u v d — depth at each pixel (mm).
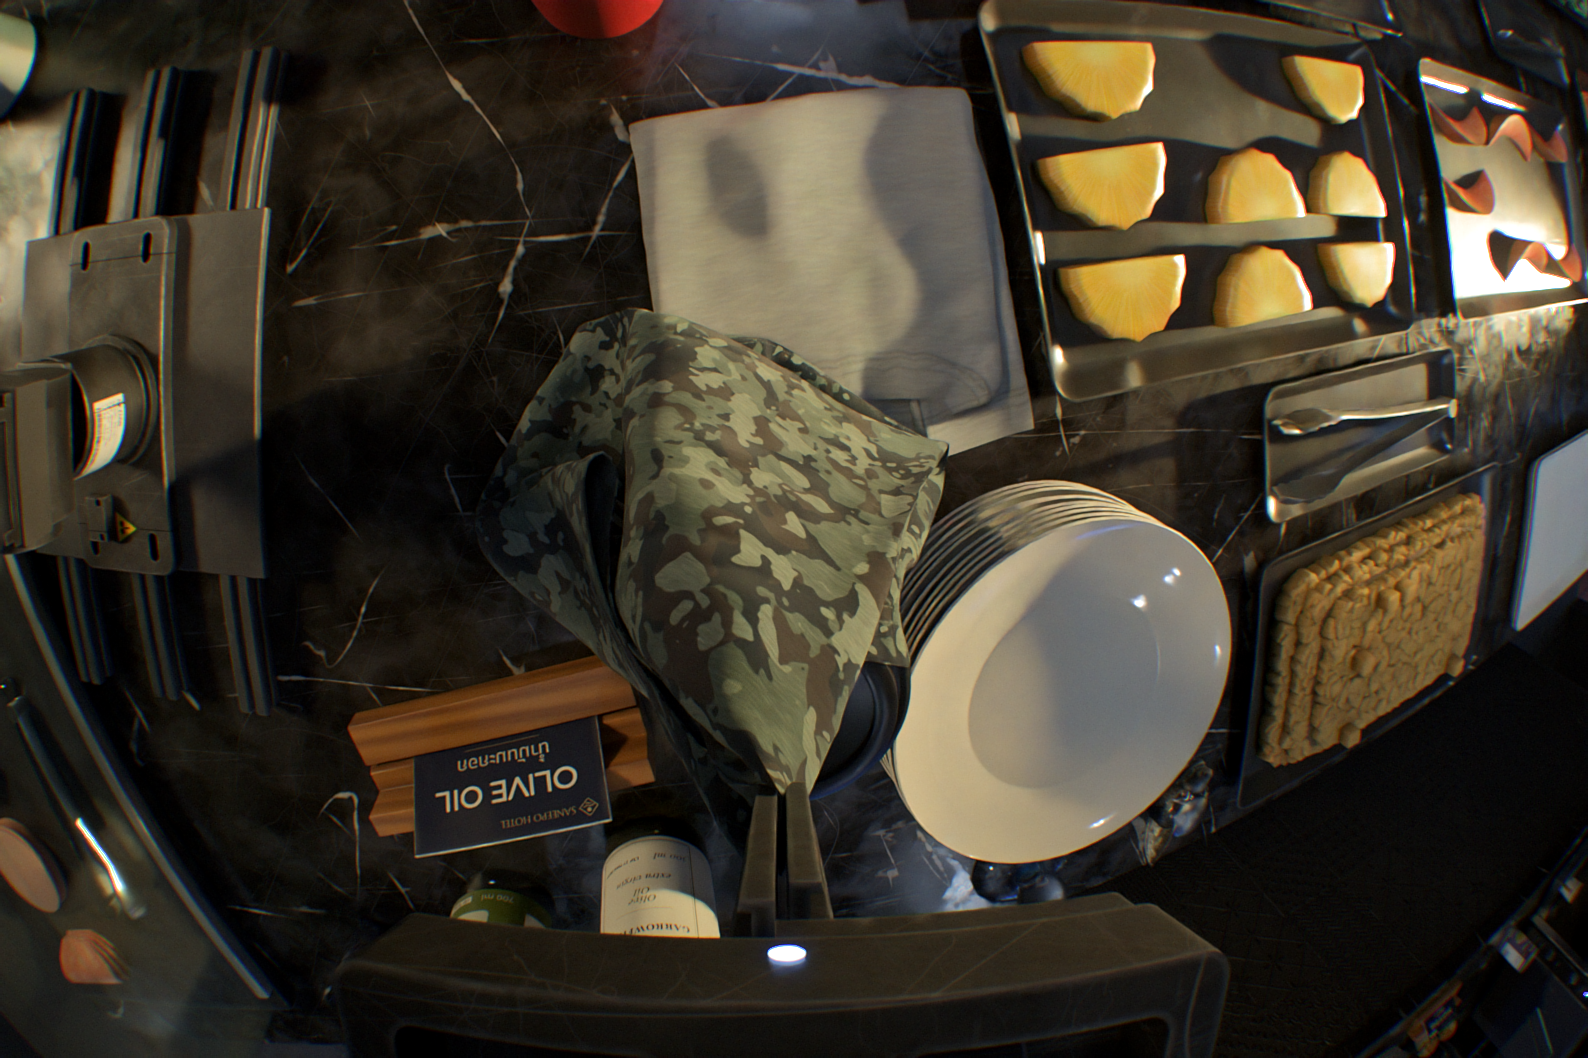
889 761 365
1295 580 452
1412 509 466
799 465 283
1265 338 398
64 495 216
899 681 260
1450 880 1167
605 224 343
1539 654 2006
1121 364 392
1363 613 436
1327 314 402
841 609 226
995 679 366
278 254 321
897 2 322
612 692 401
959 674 357
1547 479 491
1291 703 470
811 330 362
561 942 81
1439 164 357
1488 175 382
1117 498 386
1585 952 901
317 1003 479
